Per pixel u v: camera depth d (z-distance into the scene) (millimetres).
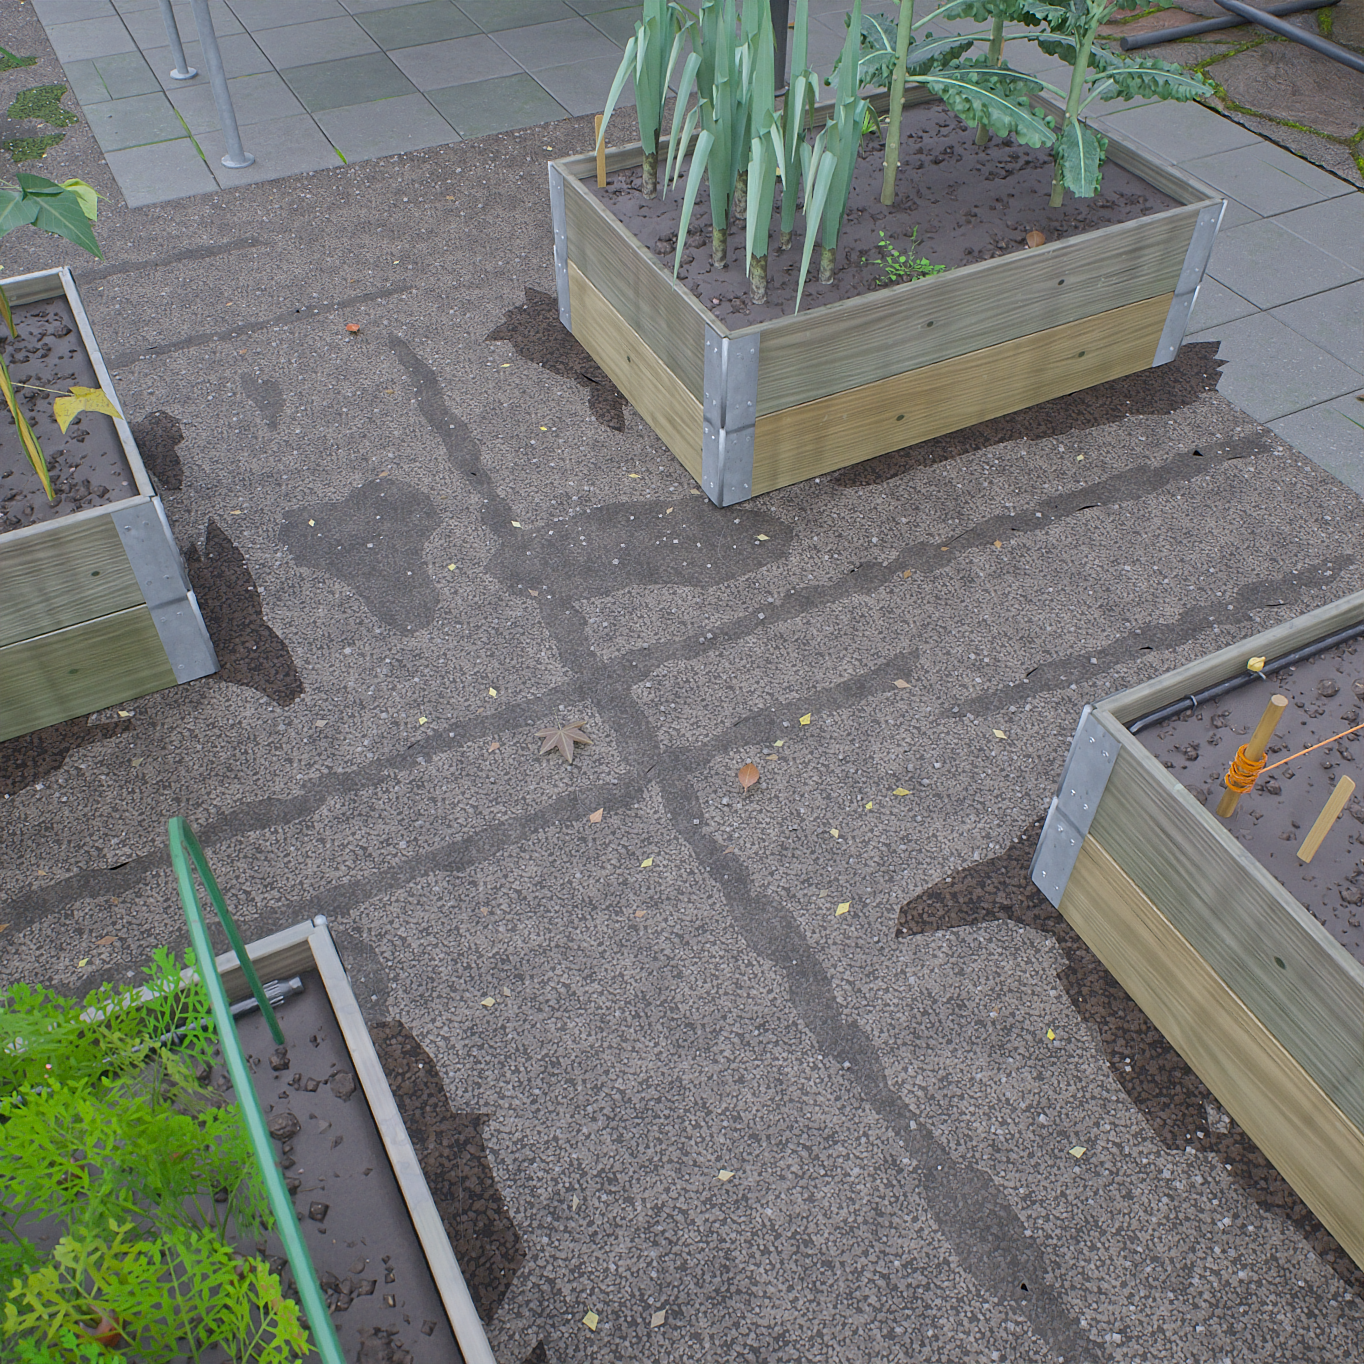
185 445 2769
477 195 3556
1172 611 2439
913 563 2528
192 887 777
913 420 2728
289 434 2796
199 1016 1040
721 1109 1758
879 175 2902
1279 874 1609
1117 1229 1654
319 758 2174
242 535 2565
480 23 4395
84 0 4508
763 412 2510
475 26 4374
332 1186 1139
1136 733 1757
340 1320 1062
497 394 2903
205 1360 1045
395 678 2302
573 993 1878
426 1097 1761
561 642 2371
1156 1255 1632
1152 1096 1773
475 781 2147
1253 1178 1694
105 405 1947
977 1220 1658
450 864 2031
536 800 2122
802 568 2518
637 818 2099
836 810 2113
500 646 2362
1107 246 2656
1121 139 2929
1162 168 2836
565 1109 1756
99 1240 882
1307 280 3272
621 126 3857
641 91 2610
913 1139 1731
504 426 2820
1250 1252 1636
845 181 2400
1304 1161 1644
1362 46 4324
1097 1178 1699
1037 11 2321
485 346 3038
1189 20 4469
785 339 2414
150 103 3932
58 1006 1853
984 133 2993
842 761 2185
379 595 2447
